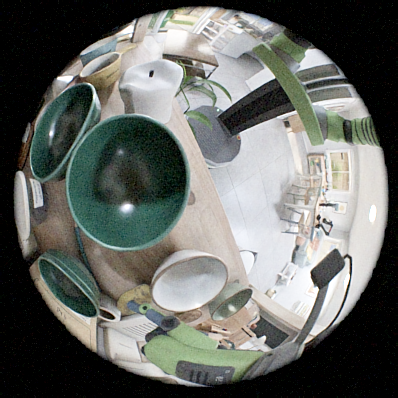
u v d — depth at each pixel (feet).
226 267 0.472
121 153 0.357
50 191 0.220
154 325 0.452
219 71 3.813
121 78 0.183
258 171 5.177
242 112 2.316
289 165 6.926
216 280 0.527
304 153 9.212
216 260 0.472
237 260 0.767
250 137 4.823
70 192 0.177
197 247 0.609
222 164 3.206
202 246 0.622
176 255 0.436
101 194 0.330
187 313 0.563
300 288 6.450
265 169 5.433
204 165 0.587
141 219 0.393
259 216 5.466
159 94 0.255
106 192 0.352
